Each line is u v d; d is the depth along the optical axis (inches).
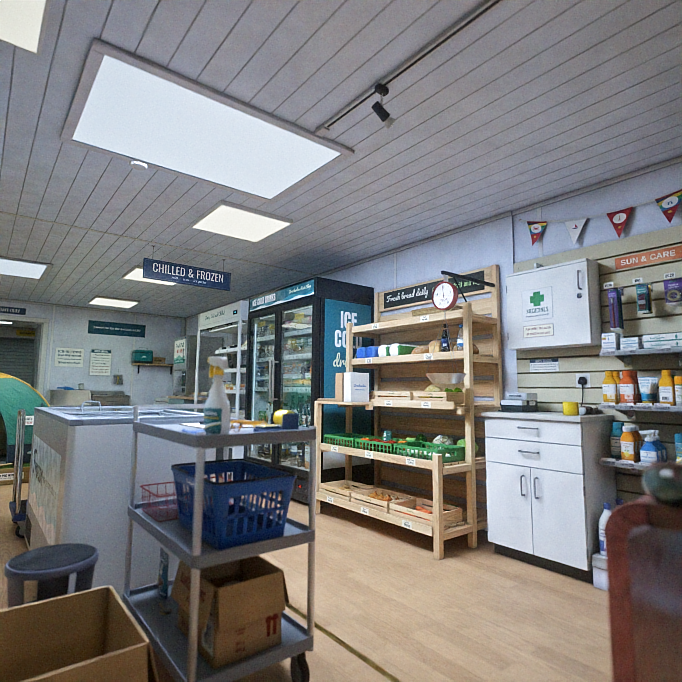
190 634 51.99
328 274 201.34
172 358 328.54
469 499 118.01
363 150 99.98
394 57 72.00
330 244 164.66
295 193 122.16
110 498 78.63
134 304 277.83
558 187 117.25
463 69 74.56
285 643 61.19
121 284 230.80
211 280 180.56
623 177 109.91
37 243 166.34
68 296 262.18
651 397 95.68
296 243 163.86
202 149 99.23
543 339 115.22
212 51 71.05
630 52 70.53
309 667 65.76
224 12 63.68
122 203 129.73
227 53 71.45
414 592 90.53
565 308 111.46
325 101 83.12
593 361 111.83
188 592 60.99
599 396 110.15
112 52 70.26
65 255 181.11
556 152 100.14
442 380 112.60
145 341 317.90
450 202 127.14
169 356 327.33
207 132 92.64
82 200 127.89
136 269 196.15
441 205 129.24
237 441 57.07
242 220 138.24
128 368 309.59
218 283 182.30
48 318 283.12
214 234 155.06
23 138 96.32
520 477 105.36
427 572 100.56
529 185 116.26
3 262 190.27
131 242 164.30
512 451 108.91
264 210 133.93
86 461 76.83
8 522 135.18
